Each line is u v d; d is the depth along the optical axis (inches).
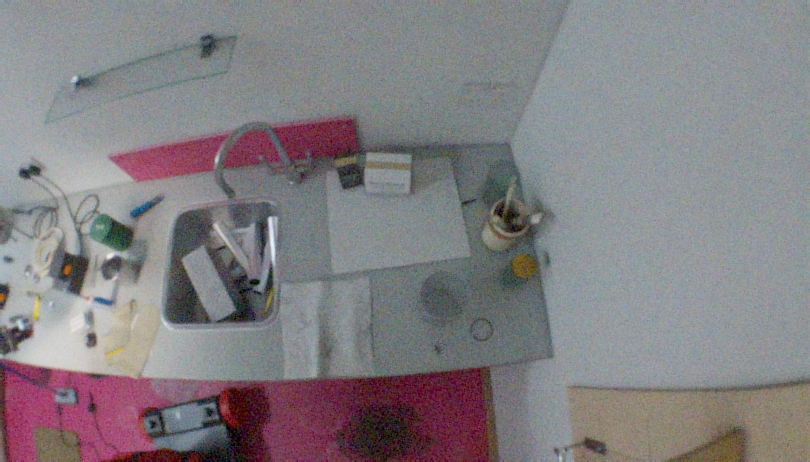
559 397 34.28
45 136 31.32
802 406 7.54
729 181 13.04
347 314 37.53
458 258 39.77
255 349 36.51
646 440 18.60
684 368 16.60
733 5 9.88
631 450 20.11
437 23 27.26
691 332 16.22
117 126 33.44
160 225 41.83
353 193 42.48
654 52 16.72
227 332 37.13
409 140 43.51
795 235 9.28
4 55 18.72
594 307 27.46
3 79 21.13
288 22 25.78
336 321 37.49
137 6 20.88
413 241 40.28
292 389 67.34
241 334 37.07
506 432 53.67
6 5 14.19
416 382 67.70
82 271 38.79
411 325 37.31
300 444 63.52
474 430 64.14
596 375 26.99
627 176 21.77
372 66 31.58
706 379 14.69
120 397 65.60
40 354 35.43
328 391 67.23
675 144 16.65
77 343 36.25
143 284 39.08
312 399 66.67
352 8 25.27
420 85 34.49
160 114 33.32
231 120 36.37
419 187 42.63
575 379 30.82
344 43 28.65
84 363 35.38
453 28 27.81
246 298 45.03
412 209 41.64
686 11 13.16
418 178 43.06
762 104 10.11
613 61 21.01
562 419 33.33
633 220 21.60
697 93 14.16
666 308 18.51
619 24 19.28
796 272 9.26
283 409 65.92
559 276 34.08
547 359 37.61
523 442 45.33
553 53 29.56
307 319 37.53
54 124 30.06
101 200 43.51
